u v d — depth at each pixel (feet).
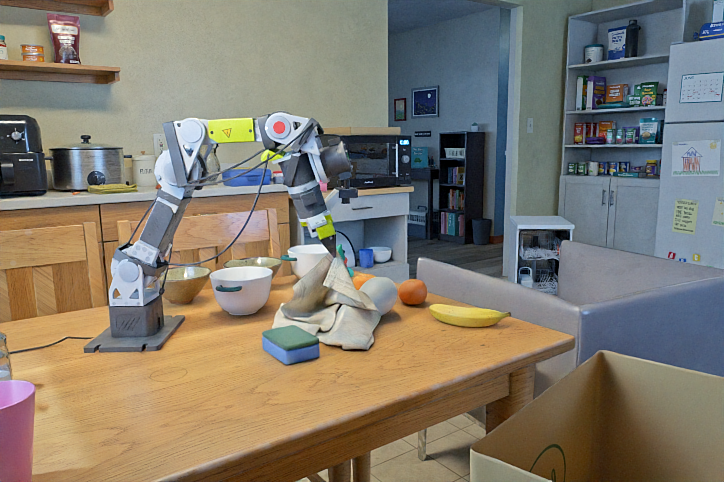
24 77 7.992
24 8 7.943
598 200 14.602
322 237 3.140
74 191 7.737
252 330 3.542
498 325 3.581
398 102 23.514
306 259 4.576
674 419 2.296
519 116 14.403
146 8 8.879
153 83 9.088
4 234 4.099
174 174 3.175
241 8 9.775
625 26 14.423
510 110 14.604
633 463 2.432
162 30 9.062
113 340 3.300
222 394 2.641
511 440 1.892
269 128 3.112
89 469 2.041
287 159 3.169
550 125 15.189
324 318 3.502
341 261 3.436
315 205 3.271
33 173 7.064
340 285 3.404
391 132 10.358
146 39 8.939
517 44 14.203
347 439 2.671
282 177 8.915
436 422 3.019
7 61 7.357
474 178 19.949
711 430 2.211
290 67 10.468
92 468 2.047
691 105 11.344
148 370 2.932
